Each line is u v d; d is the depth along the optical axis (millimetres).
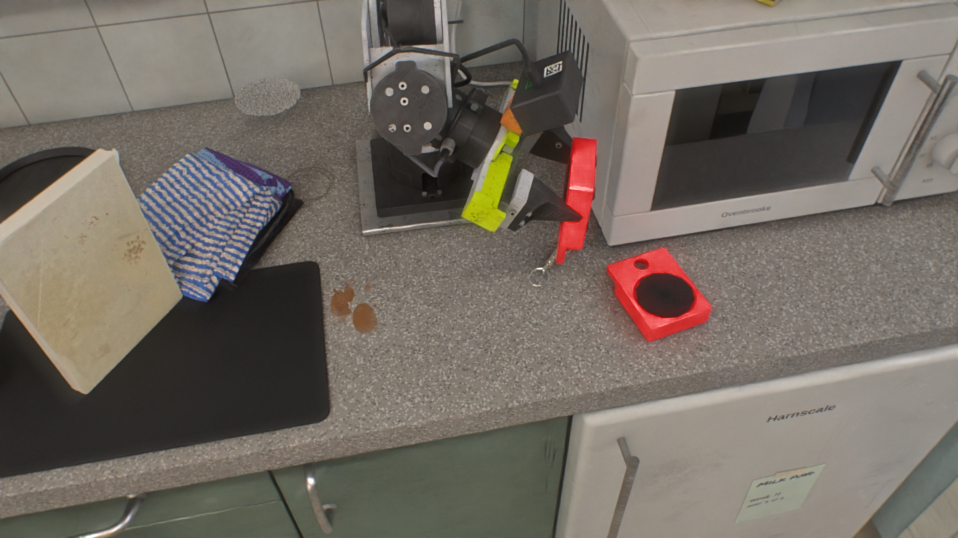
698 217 866
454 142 650
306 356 790
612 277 831
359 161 998
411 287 857
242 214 874
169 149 1041
